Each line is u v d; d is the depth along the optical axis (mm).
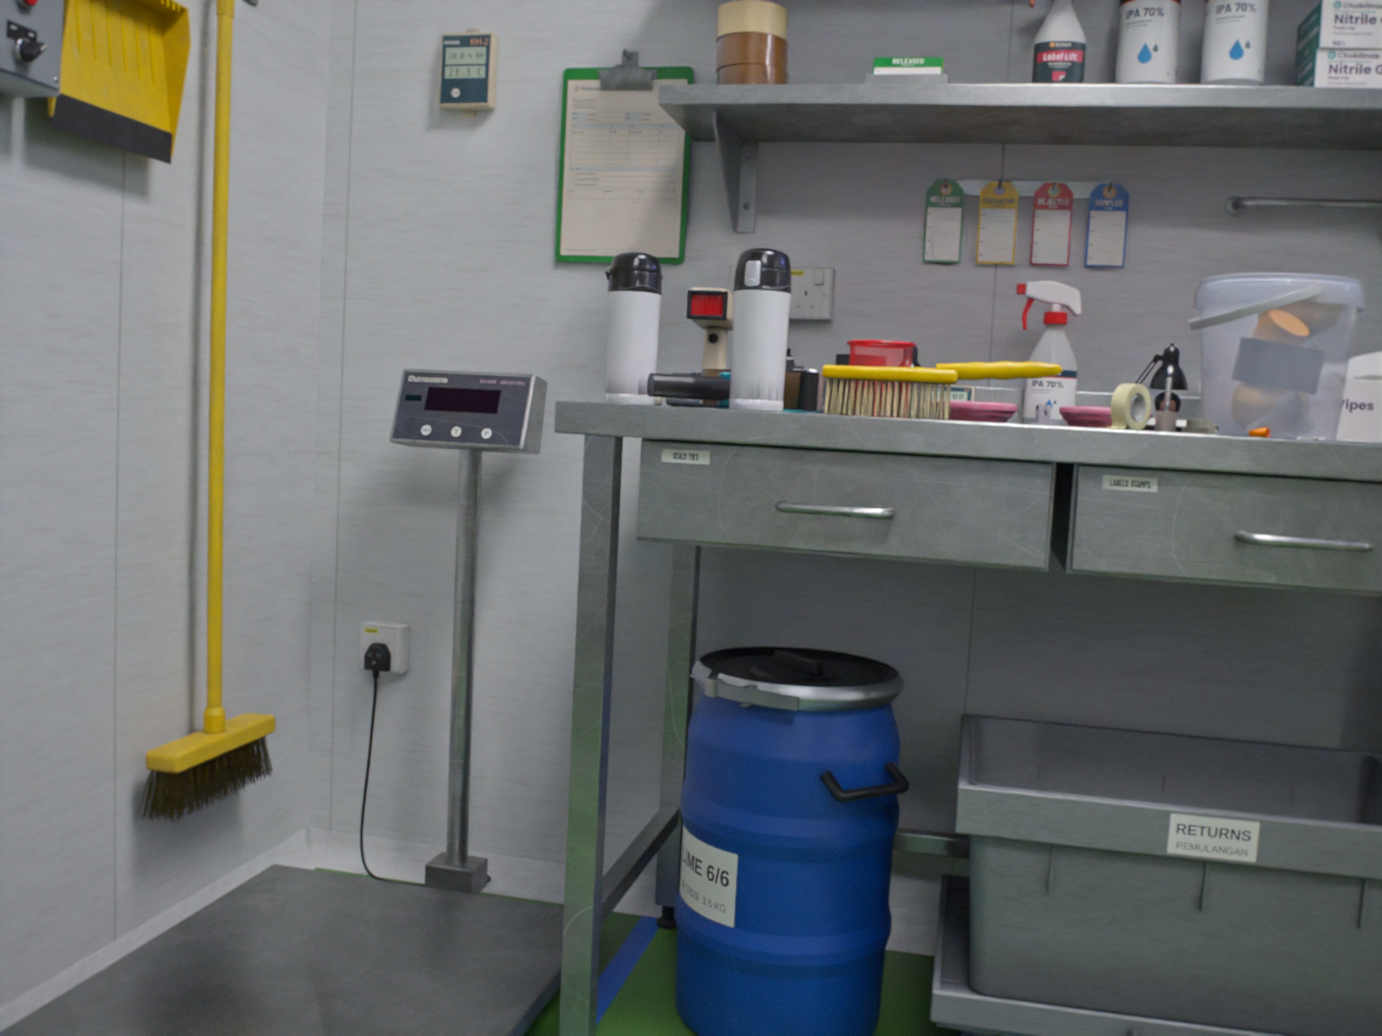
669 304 2121
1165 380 1607
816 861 1648
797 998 1663
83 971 1739
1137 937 1502
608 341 1605
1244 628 1951
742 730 1666
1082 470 1417
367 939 1851
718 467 1511
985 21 1974
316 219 2231
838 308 2058
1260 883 1459
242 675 2101
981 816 1507
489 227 2182
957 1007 1518
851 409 1500
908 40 2003
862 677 1766
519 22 2145
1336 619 1919
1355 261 1878
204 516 1965
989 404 1740
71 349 1645
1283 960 1466
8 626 1566
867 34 2016
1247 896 1465
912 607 2065
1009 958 1542
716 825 1680
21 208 1537
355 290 2247
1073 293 1849
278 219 2111
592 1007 1617
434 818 2285
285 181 2123
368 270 2239
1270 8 1879
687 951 1746
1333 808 1768
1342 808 1765
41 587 1620
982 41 1977
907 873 2097
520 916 1969
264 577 2148
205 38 1874
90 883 1750
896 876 2102
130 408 1772
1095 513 1417
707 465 1514
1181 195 1927
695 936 1716
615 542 1576
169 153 1740
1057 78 1806
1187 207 1927
